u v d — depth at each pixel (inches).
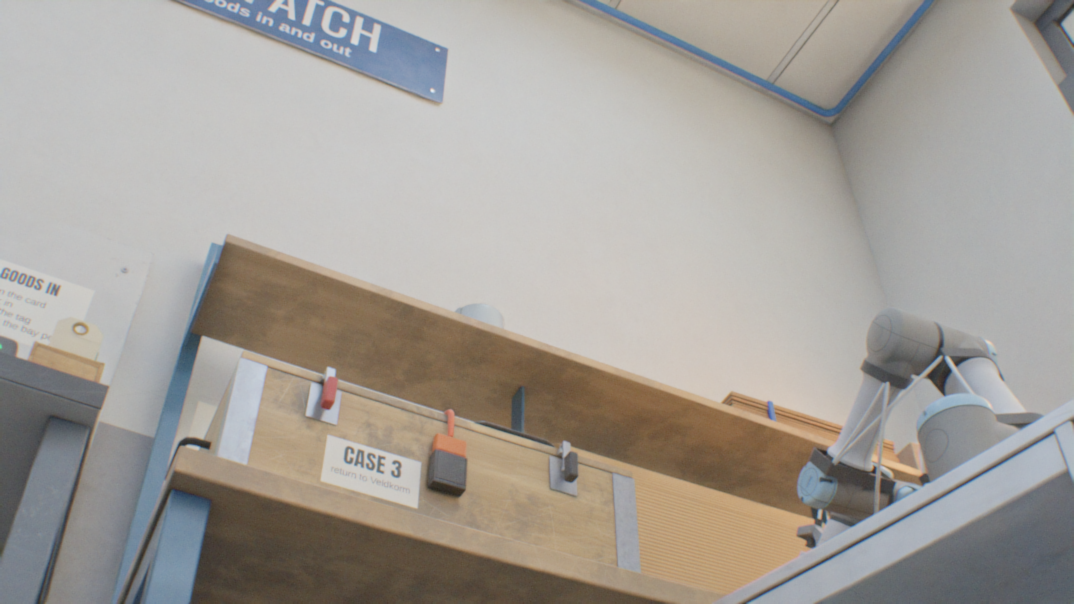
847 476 53.19
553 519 48.10
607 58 123.73
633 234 103.64
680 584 45.93
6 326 64.00
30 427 39.02
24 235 68.90
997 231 105.41
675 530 68.43
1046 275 97.25
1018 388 96.23
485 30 115.06
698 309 100.89
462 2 116.64
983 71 114.87
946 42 122.82
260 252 64.57
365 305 67.82
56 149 76.51
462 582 43.70
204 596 45.02
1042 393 93.26
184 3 94.23
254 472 39.67
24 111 77.29
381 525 40.85
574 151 108.01
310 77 95.84
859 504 53.85
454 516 45.68
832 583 37.47
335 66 98.60
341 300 67.50
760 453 79.18
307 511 39.93
